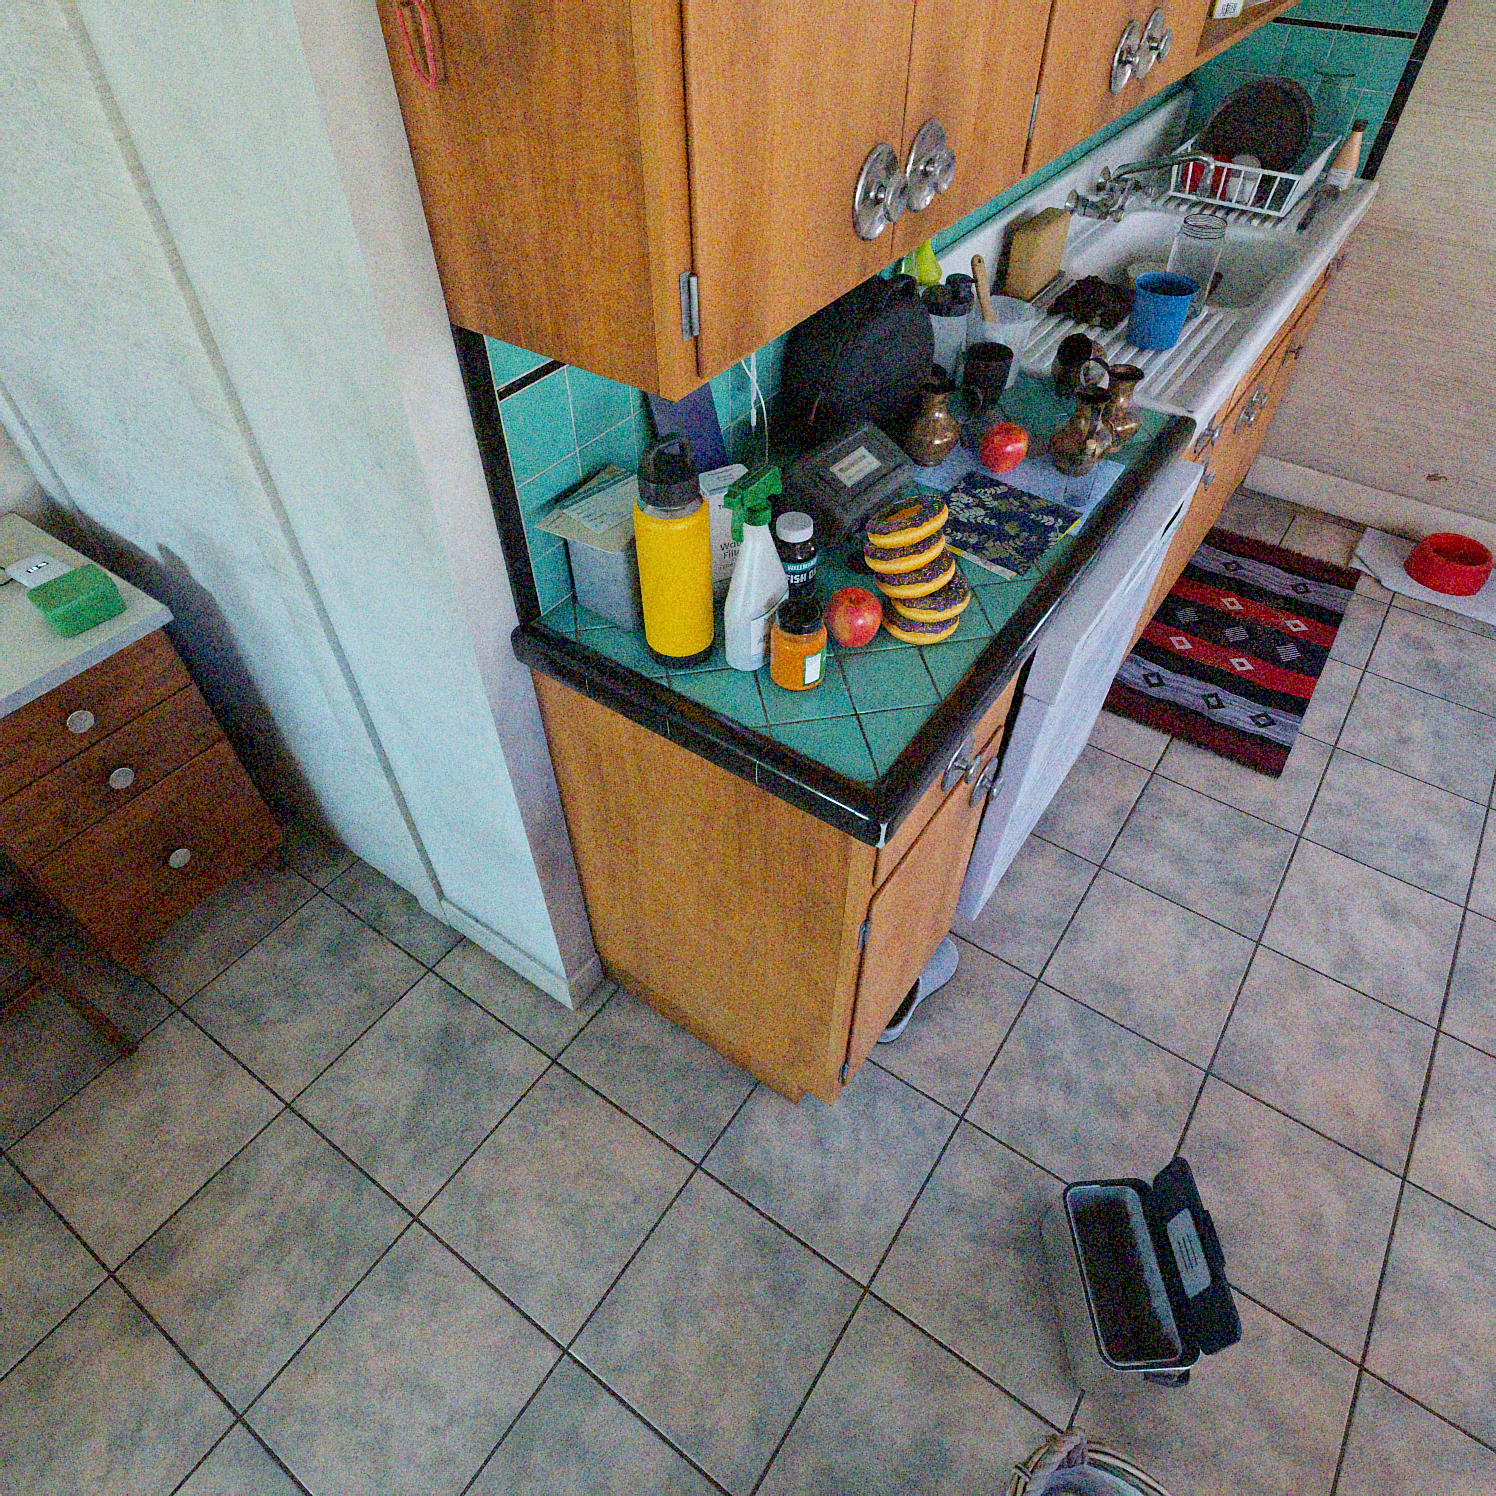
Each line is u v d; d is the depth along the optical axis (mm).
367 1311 1555
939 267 1717
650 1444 1436
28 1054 1852
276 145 869
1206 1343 1348
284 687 1757
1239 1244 1626
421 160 888
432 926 2051
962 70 1044
